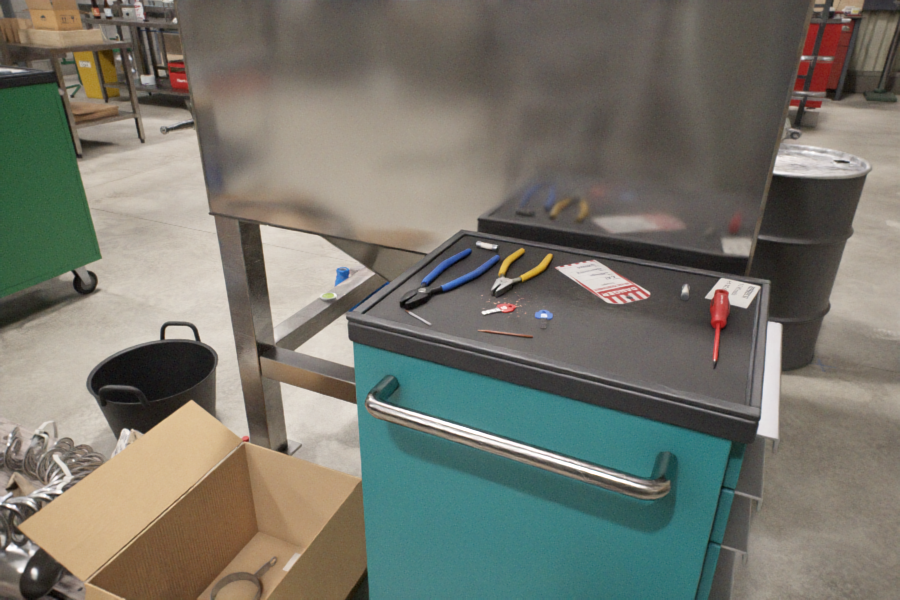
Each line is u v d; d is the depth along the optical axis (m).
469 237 1.128
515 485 0.853
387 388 0.848
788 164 2.286
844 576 1.594
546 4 0.978
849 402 2.243
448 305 0.892
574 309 0.884
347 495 1.494
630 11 0.935
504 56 1.036
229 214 1.440
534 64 1.021
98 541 1.266
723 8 0.888
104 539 1.273
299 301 2.904
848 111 7.136
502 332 0.819
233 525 1.589
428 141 1.157
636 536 0.801
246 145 1.337
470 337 0.812
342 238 1.327
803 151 2.458
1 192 2.476
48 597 1.357
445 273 0.989
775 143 0.925
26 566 1.353
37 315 2.768
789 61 0.881
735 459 0.729
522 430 0.812
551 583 0.897
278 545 1.653
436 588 1.009
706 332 0.829
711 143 0.961
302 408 2.182
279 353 1.614
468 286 0.948
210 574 1.542
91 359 2.455
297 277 3.137
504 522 0.889
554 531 0.856
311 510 1.570
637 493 0.687
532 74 1.028
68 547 1.236
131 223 3.798
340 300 1.901
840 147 5.627
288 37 1.192
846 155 2.343
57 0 4.777
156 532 1.350
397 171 1.210
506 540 0.901
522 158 1.091
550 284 0.956
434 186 1.187
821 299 2.322
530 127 1.064
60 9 4.812
